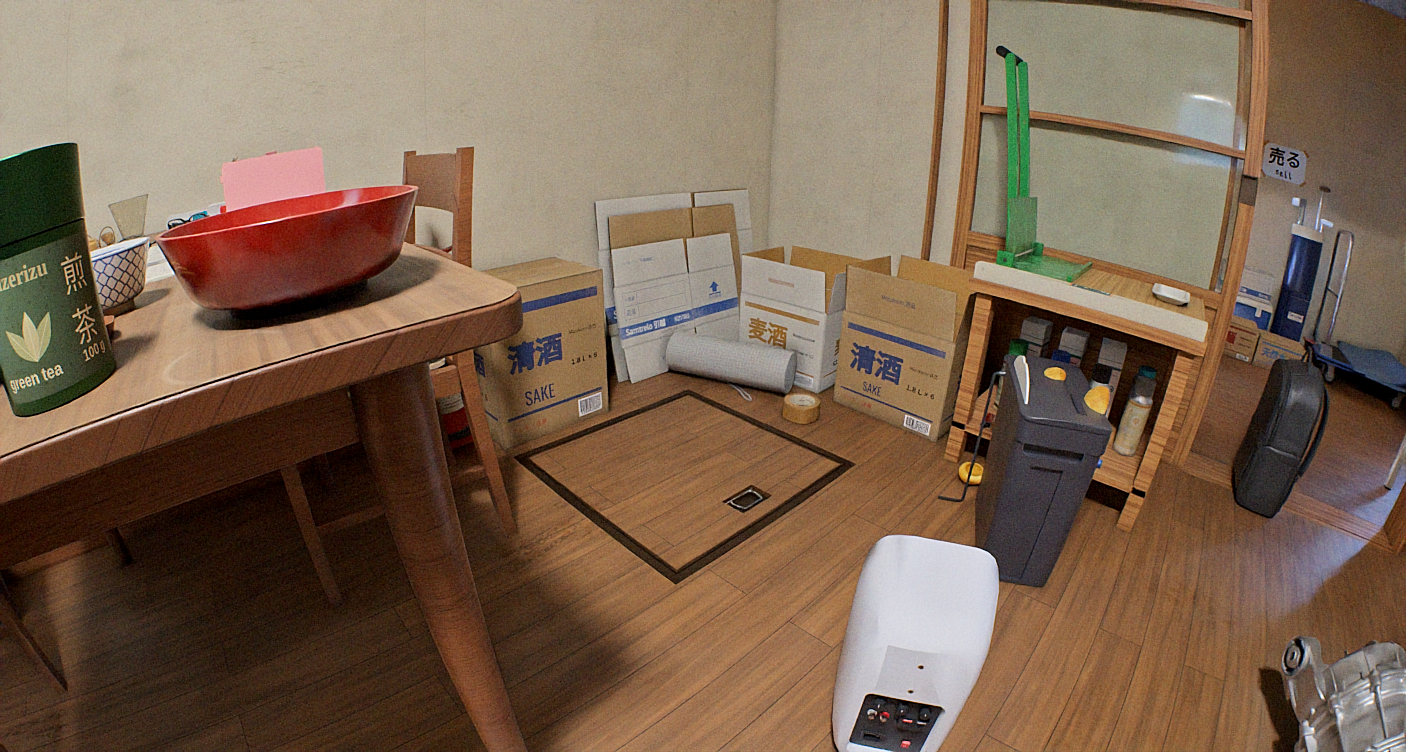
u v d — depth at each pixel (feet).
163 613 2.612
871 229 6.824
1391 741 0.970
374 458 1.185
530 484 4.525
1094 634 2.983
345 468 4.523
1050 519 3.231
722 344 6.259
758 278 6.320
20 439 0.461
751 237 7.556
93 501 0.705
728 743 2.495
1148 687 2.517
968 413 4.746
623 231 6.069
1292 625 2.625
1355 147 6.191
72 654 1.984
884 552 2.386
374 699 2.495
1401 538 2.854
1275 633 2.613
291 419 1.024
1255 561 3.332
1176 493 4.338
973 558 2.285
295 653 2.653
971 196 5.682
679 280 6.671
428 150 4.418
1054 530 3.246
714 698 2.756
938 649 1.910
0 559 0.521
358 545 3.636
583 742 2.455
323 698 2.418
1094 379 4.305
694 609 3.368
